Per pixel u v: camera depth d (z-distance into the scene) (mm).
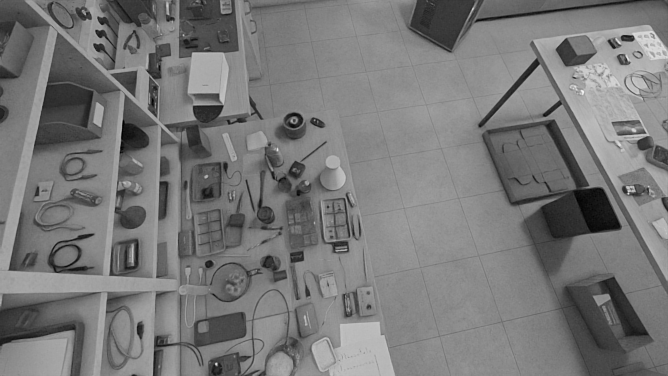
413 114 2170
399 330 1644
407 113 2172
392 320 1662
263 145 1198
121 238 897
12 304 586
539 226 1886
